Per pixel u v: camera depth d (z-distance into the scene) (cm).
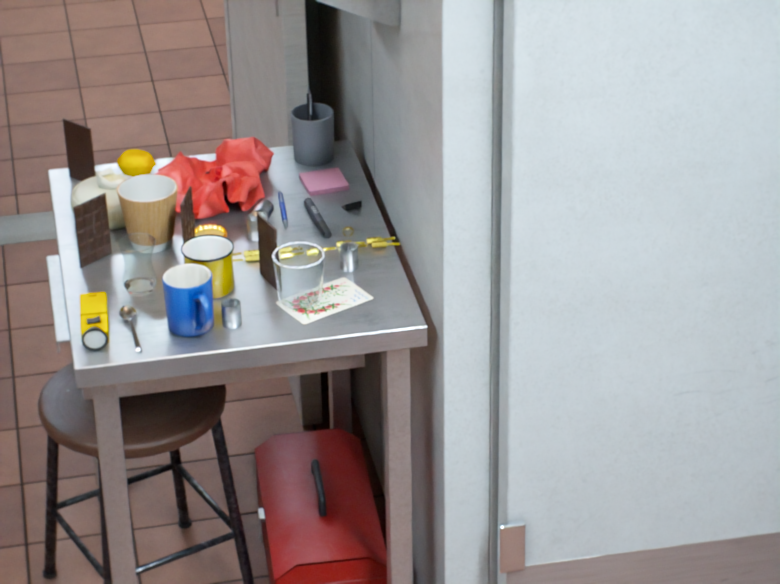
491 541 360.2
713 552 361.4
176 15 635.7
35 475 430.7
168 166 380.5
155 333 338.0
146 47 615.5
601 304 330.5
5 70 602.7
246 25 456.7
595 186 319.1
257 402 452.4
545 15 302.6
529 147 313.3
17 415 450.0
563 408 339.4
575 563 356.5
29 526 415.9
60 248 362.7
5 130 569.1
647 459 348.3
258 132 458.8
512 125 311.1
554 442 342.6
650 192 321.6
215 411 370.2
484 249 329.7
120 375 331.7
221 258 343.1
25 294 493.7
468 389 343.0
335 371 416.2
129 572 354.9
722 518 358.0
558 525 351.7
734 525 359.3
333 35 416.7
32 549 409.5
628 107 313.2
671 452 348.5
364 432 439.7
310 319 340.9
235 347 334.0
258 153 379.5
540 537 352.2
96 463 415.9
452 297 333.1
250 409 450.1
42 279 499.6
